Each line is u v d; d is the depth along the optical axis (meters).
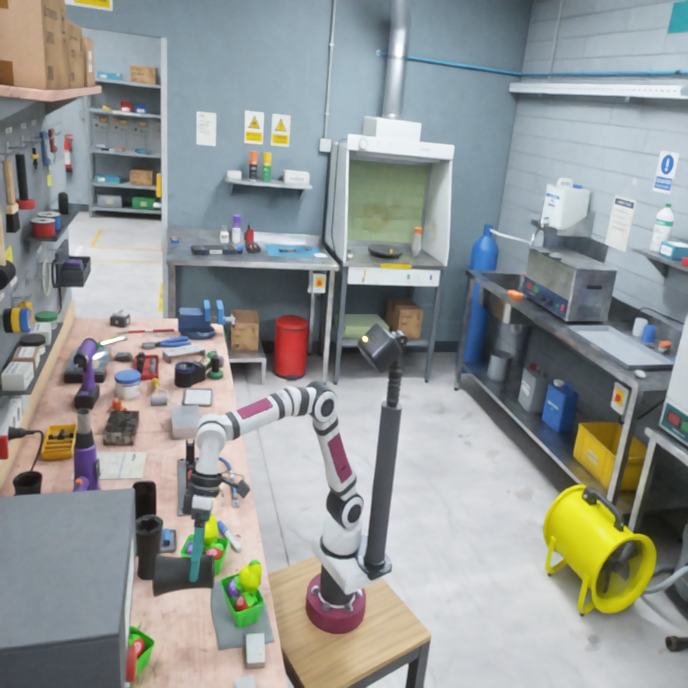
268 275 5.134
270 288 5.173
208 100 4.595
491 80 5.174
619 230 4.064
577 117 4.500
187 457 1.909
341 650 1.535
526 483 3.891
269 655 1.318
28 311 1.719
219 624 1.377
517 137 5.294
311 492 3.541
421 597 2.879
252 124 4.732
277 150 4.848
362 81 4.874
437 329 5.755
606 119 4.195
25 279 1.996
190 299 5.008
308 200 5.039
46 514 0.609
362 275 4.667
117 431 1.994
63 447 1.930
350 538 1.539
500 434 4.456
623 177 4.034
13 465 1.830
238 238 4.820
